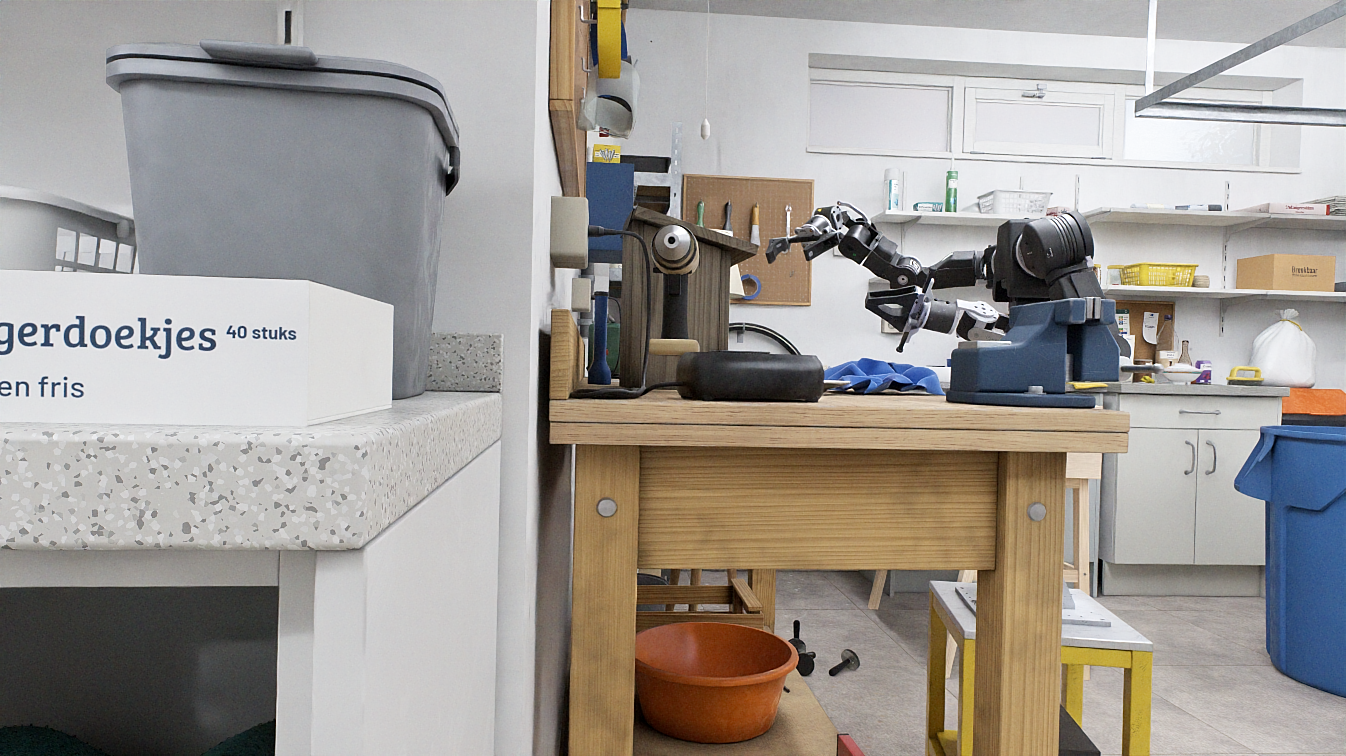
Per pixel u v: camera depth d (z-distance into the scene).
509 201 0.732
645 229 1.282
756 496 0.928
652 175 3.013
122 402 0.315
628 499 0.895
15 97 0.695
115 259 0.591
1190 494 3.608
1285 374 3.840
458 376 0.713
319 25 0.715
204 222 0.508
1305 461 2.622
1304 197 4.120
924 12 3.787
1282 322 3.956
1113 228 4.037
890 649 2.869
